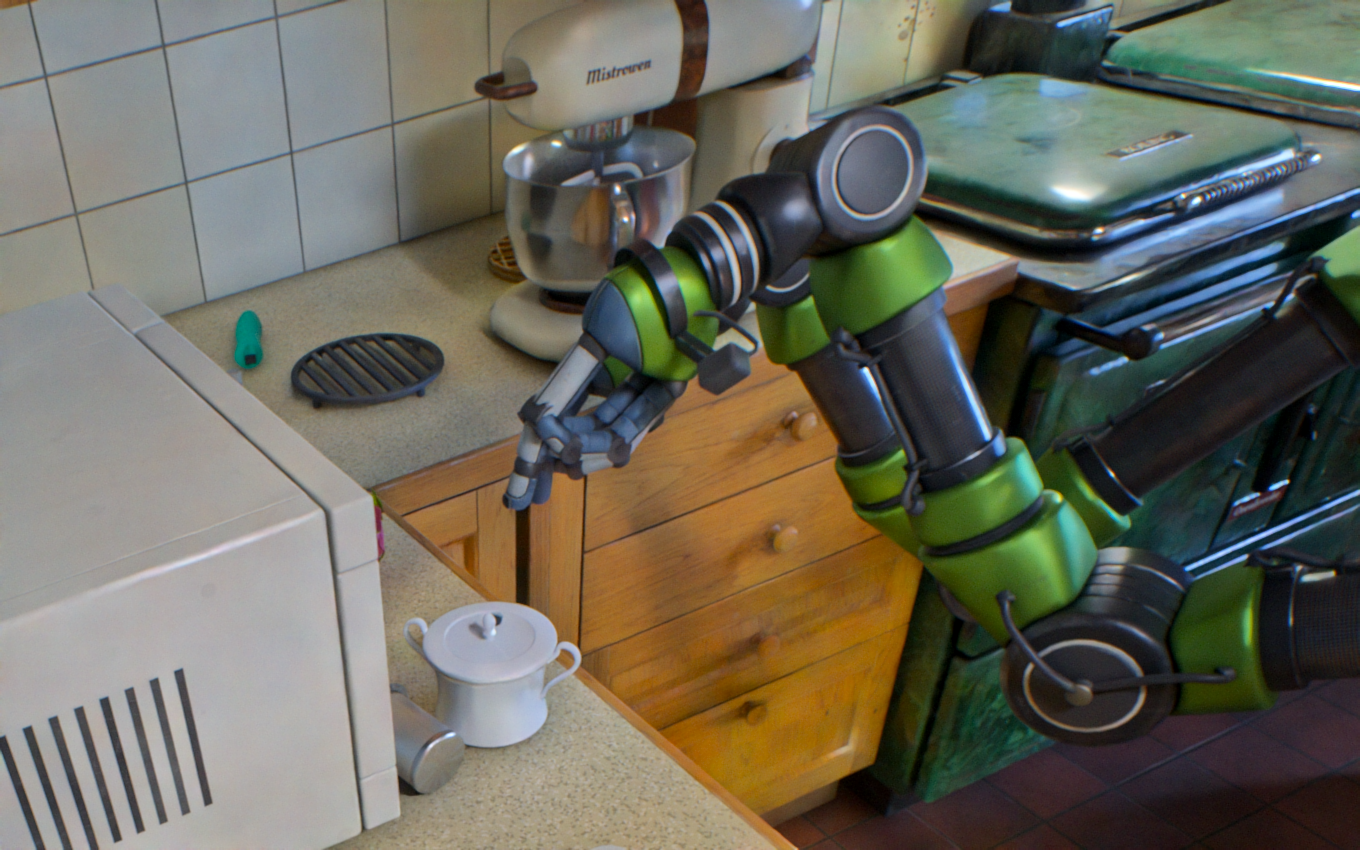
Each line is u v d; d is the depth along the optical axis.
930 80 1.989
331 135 1.664
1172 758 2.125
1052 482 1.040
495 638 0.948
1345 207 1.550
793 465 1.562
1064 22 1.841
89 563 0.720
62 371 0.927
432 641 0.954
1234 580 0.755
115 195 1.595
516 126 1.764
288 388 1.493
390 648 1.086
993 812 2.091
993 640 1.805
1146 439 0.998
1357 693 2.178
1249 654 0.738
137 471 0.795
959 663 1.831
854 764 2.016
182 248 1.669
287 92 1.609
